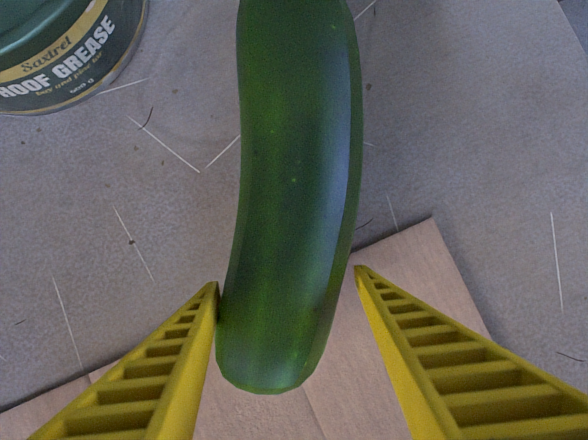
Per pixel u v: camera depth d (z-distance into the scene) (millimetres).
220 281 198
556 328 194
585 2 1126
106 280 198
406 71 206
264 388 154
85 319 197
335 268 161
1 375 195
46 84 180
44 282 199
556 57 205
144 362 119
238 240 164
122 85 207
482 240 198
